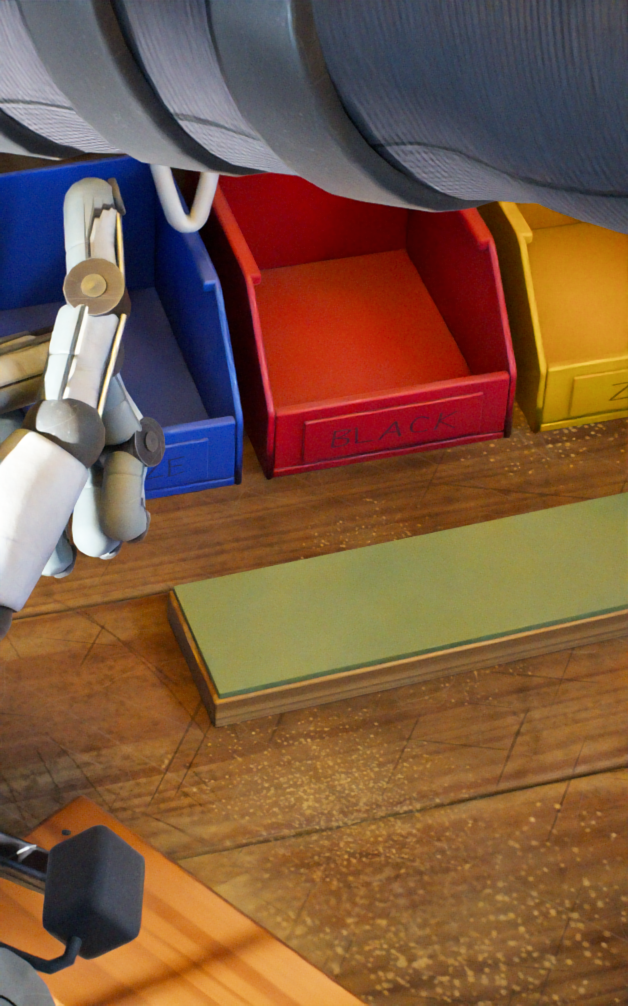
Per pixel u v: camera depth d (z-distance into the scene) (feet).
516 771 3.195
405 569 3.362
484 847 3.106
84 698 3.256
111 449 2.520
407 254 3.908
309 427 3.510
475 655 3.296
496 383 3.562
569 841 3.117
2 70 1.210
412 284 3.856
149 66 1.149
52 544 2.321
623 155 1.001
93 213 2.389
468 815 3.141
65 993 2.802
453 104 1.046
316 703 3.259
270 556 3.450
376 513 3.517
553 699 3.284
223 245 3.566
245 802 3.144
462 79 1.031
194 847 3.090
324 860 3.083
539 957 2.990
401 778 3.180
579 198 1.045
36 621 3.349
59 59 1.163
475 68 1.021
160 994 2.807
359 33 1.051
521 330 3.620
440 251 3.764
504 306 3.559
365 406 3.521
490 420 3.605
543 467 3.596
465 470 3.586
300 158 1.120
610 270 3.900
